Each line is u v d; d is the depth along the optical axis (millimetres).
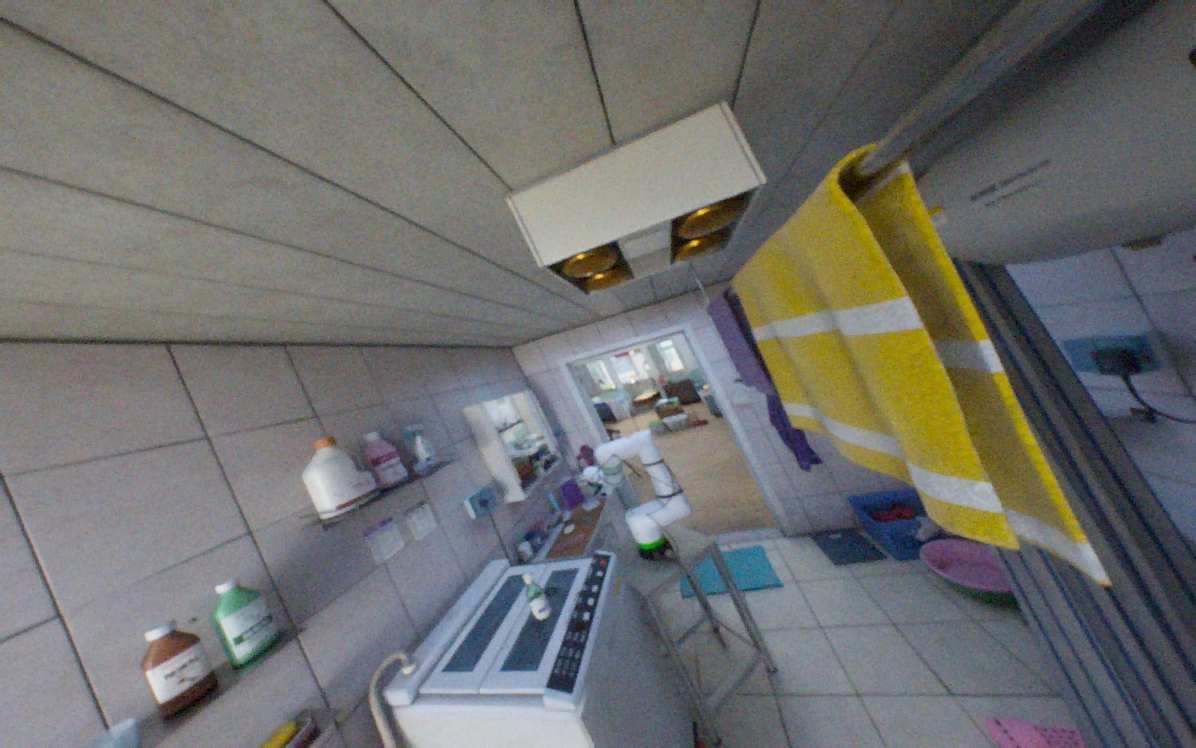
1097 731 813
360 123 373
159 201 403
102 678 547
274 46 282
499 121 421
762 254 329
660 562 1325
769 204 978
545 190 560
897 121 693
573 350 2418
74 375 657
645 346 8422
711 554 1349
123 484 652
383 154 424
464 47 323
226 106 318
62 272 479
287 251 572
